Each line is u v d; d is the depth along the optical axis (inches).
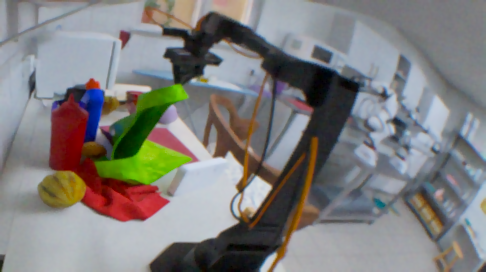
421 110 44.57
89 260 19.77
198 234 21.79
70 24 67.53
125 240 21.24
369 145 47.83
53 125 23.99
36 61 34.72
